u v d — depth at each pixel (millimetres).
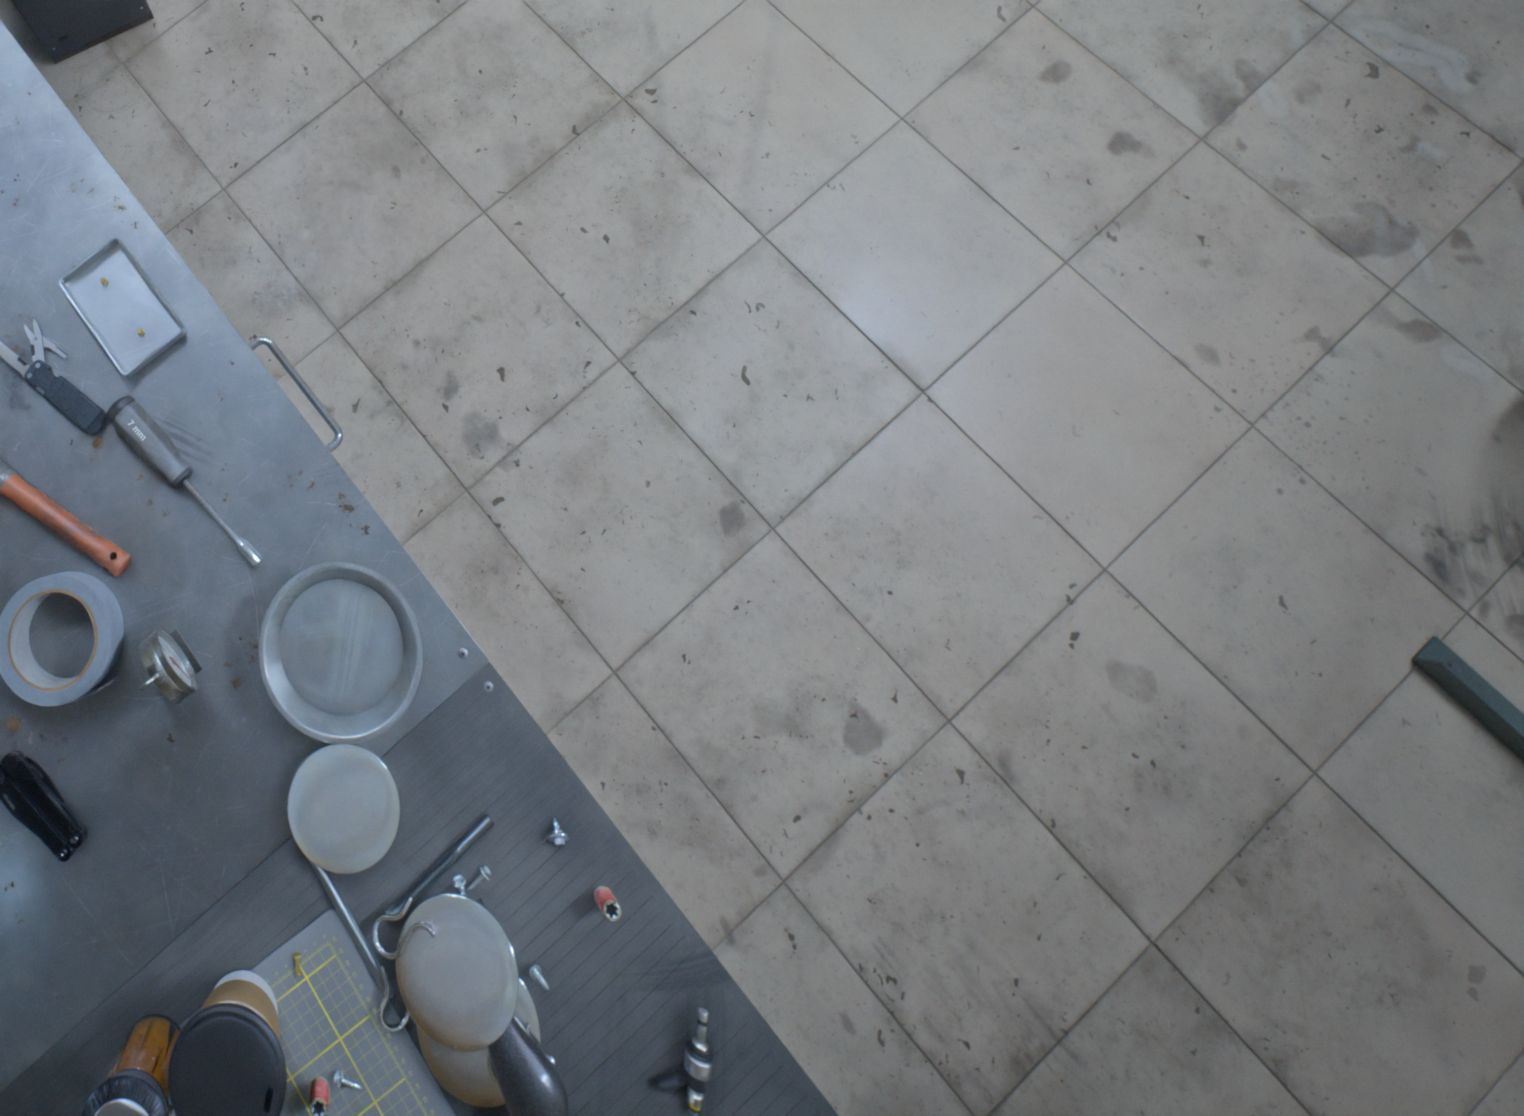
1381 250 1649
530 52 1921
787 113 1830
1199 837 1416
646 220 1791
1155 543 1542
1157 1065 1339
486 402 1714
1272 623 1492
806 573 1578
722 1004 703
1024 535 1564
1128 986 1369
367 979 726
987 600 1540
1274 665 1475
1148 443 1589
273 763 782
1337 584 1500
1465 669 1444
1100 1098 1333
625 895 730
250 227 1861
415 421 1715
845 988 1400
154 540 846
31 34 2046
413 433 1709
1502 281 1615
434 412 1717
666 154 1827
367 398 1737
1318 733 1442
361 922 741
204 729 794
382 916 731
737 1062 691
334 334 1780
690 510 1625
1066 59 1810
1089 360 1639
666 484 1641
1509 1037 1312
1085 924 1396
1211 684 1475
